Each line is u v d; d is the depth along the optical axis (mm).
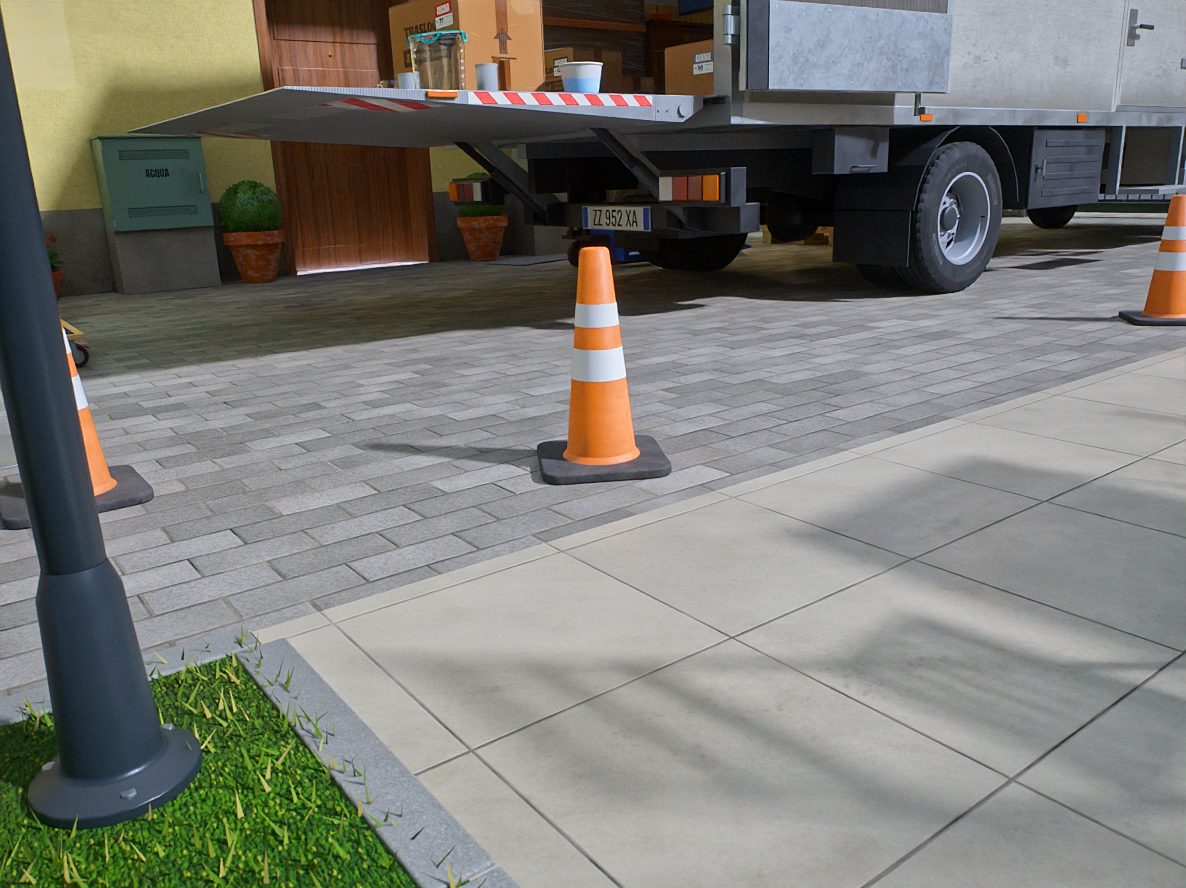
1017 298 4210
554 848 873
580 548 1574
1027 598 1334
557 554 1553
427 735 1059
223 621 1356
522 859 861
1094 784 932
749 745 1019
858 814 903
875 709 1077
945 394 2521
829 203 5284
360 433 2349
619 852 865
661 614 1329
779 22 3244
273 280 6159
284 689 1154
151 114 5835
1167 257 3416
